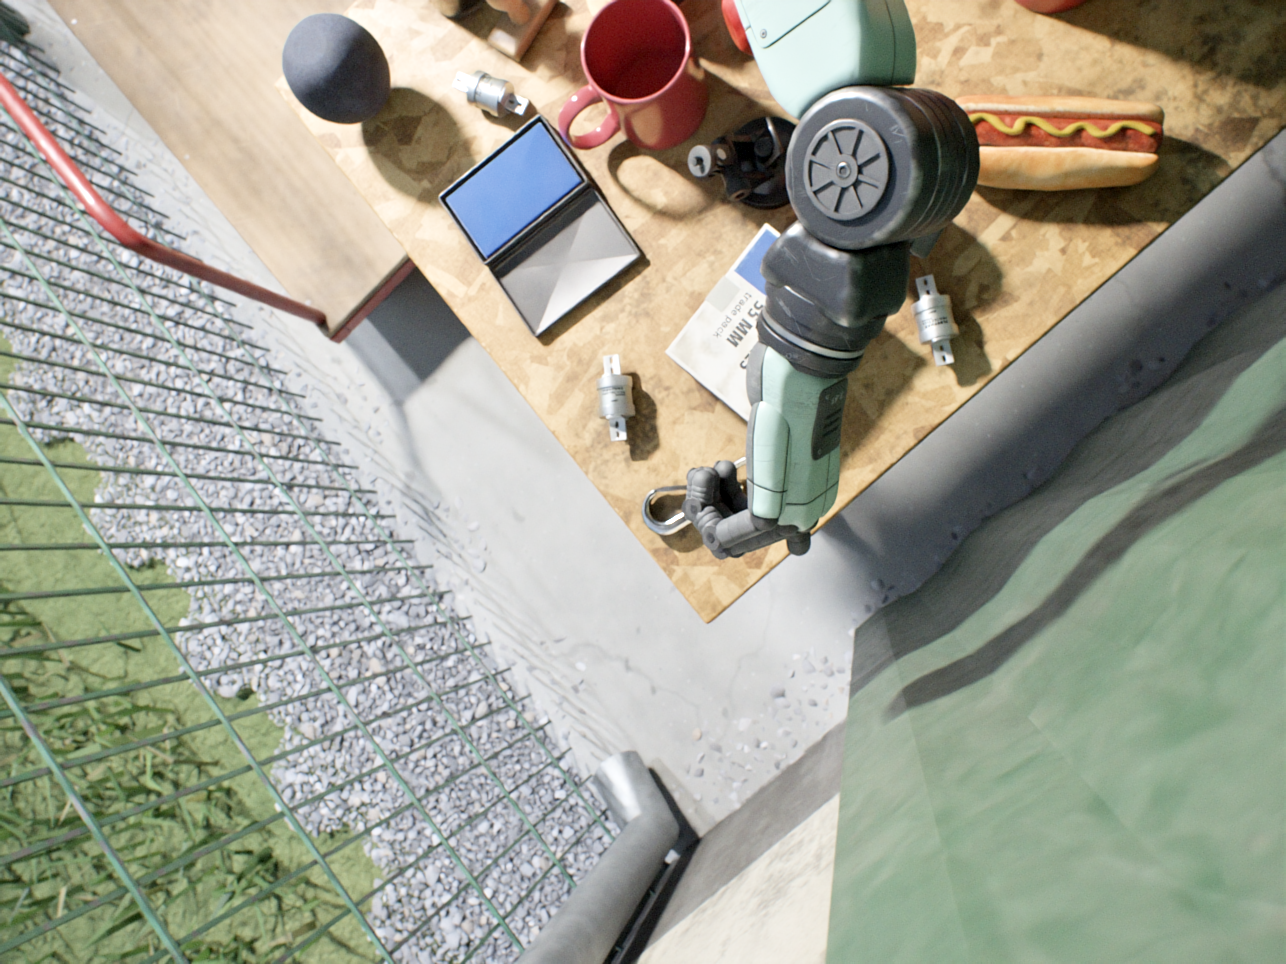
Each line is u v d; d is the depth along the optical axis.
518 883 1.641
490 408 1.686
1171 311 1.483
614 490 0.844
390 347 1.729
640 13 0.789
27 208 1.351
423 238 0.891
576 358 0.857
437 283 0.886
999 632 0.705
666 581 1.611
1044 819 0.330
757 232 0.832
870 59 0.482
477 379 1.694
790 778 1.443
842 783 0.579
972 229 0.798
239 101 1.594
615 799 1.506
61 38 1.897
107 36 1.650
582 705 1.627
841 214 0.492
